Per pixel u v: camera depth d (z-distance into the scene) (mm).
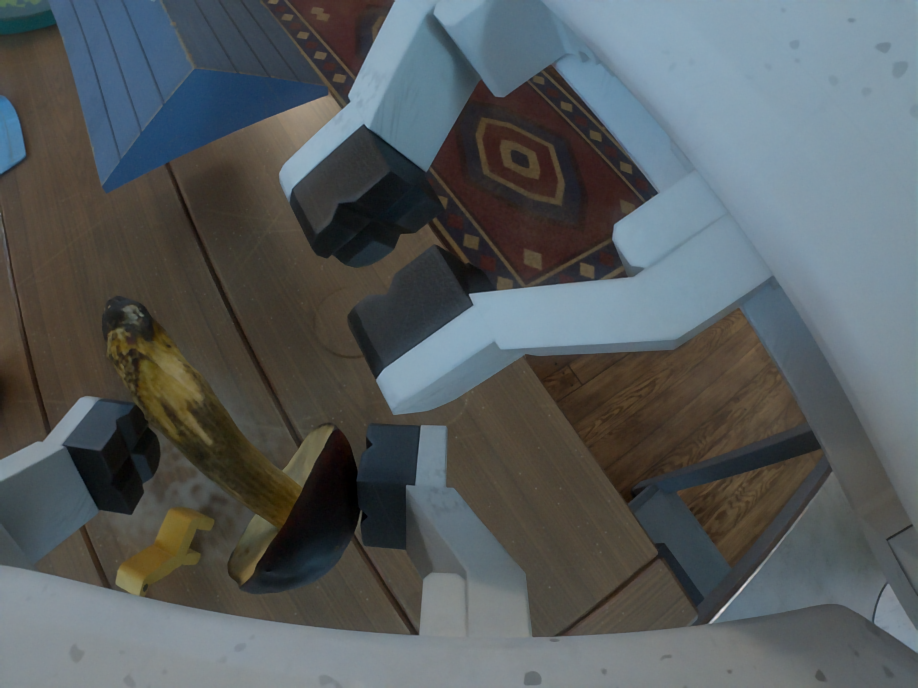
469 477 384
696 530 1003
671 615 361
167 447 358
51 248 403
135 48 279
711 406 1286
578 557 371
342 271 435
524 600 61
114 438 81
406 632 335
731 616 382
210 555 334
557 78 1689
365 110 67
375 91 66
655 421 1248
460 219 1388
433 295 61
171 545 289
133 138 266
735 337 1381
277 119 492
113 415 85
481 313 59
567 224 1434
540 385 420
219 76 267
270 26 339
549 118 1597
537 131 1564
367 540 87
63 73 489
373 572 349
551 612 353
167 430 80
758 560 415
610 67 51
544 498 385
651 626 356
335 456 79
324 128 69
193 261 419
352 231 73
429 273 62
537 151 1529
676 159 70
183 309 401
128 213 428
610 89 74
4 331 366
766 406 1311
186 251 421
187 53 256
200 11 295
